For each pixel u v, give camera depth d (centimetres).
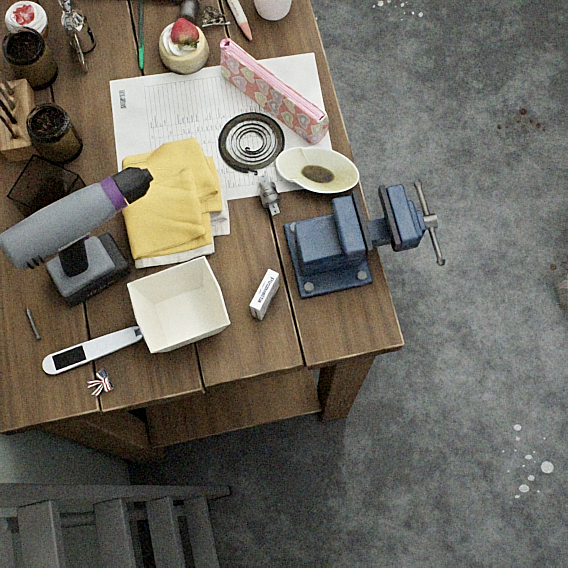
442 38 228.9
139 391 109.4
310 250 106.6
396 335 111.2
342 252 105.8
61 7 127.8
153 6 127.7
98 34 126.3
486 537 188.6
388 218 104.1
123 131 121.1
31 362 110.8
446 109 222.2
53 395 109.4
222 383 109.8
